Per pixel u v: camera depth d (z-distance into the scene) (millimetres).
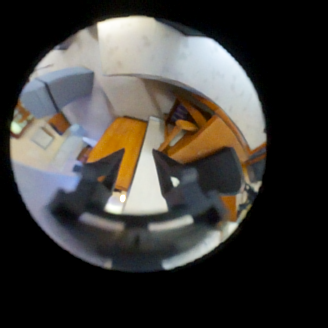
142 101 680
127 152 580
